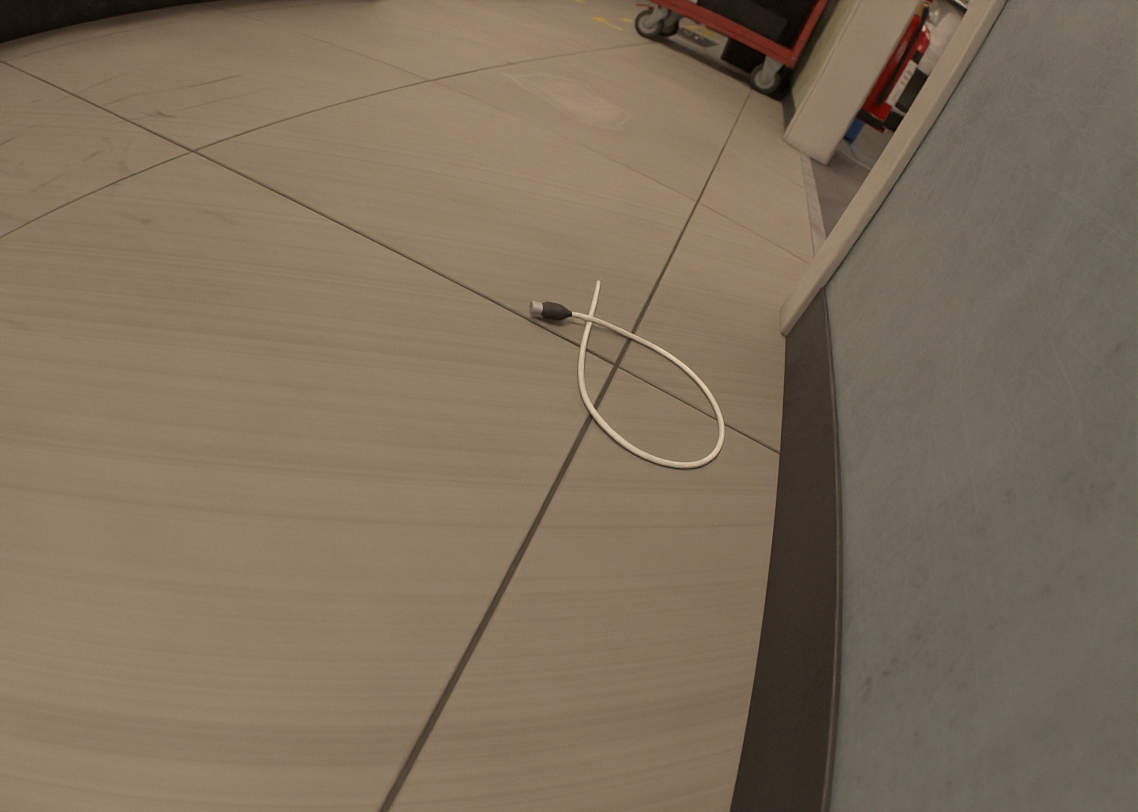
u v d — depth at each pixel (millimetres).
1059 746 104
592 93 1066
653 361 465
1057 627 128
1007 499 178
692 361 486
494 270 481
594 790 220
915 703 169
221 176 449
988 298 247
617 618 289
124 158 423
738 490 391
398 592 259
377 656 234
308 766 190
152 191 403
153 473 250
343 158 540
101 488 232
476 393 371
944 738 146
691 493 373
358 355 359
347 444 308
